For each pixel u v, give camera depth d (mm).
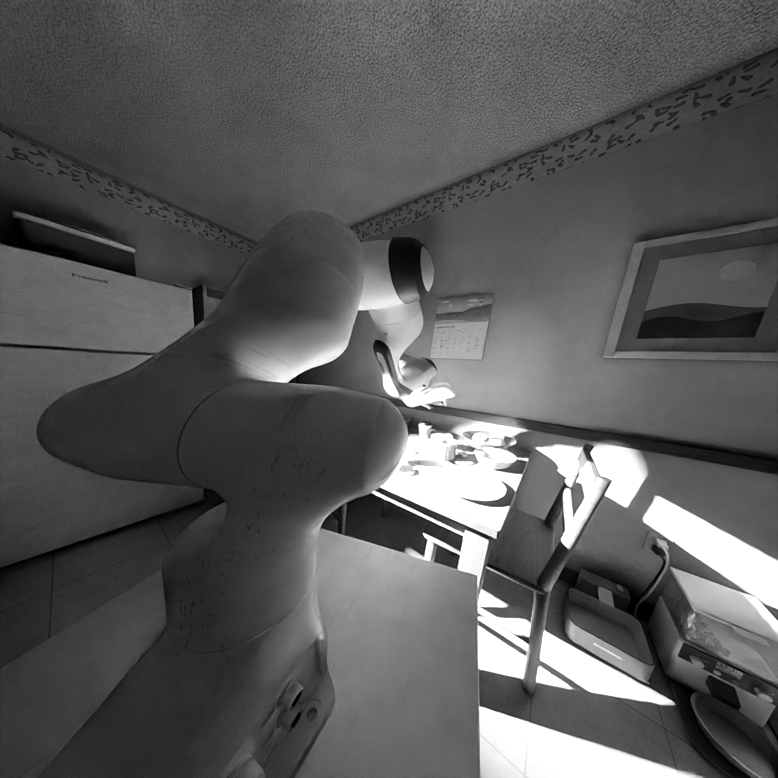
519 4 586
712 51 644
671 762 552
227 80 790
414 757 185
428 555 800
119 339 1000
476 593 327
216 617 154
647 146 777
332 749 186
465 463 868
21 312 811
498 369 1114
